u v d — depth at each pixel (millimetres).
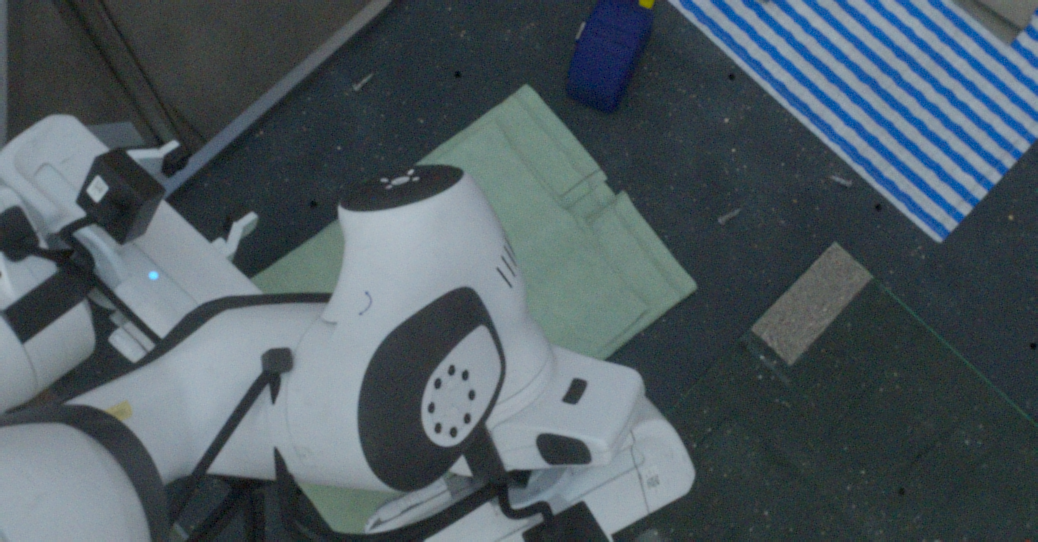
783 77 1085
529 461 795
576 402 793
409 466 692
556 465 793
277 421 705
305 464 710
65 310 844
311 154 1059
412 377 684
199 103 1986
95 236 884
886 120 1075
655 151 1065
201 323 753
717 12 1100
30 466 515
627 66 1019
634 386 806
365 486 708
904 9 1104
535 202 1039
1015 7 1093
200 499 980
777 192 1057
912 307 1032
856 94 1081
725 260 1040
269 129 1064
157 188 851
